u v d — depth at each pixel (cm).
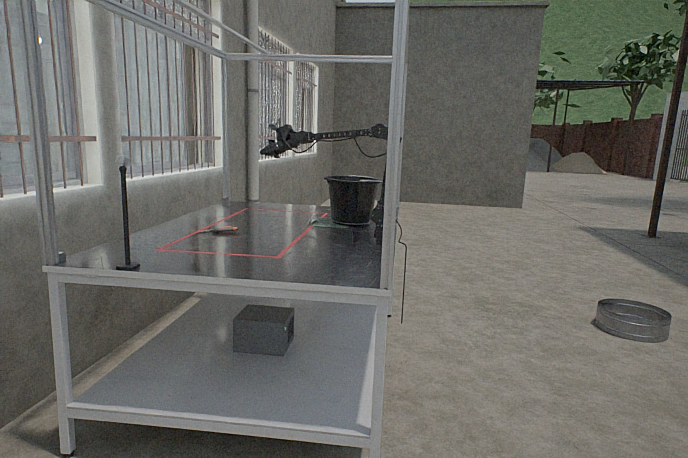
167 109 353.8
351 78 954.2
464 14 903.2
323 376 221.3
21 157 219.0
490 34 903.0
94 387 206.5
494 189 953.6
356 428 183.5
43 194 175.6
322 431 181.2
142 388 206.6
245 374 220.7
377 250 222.6
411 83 939.4
